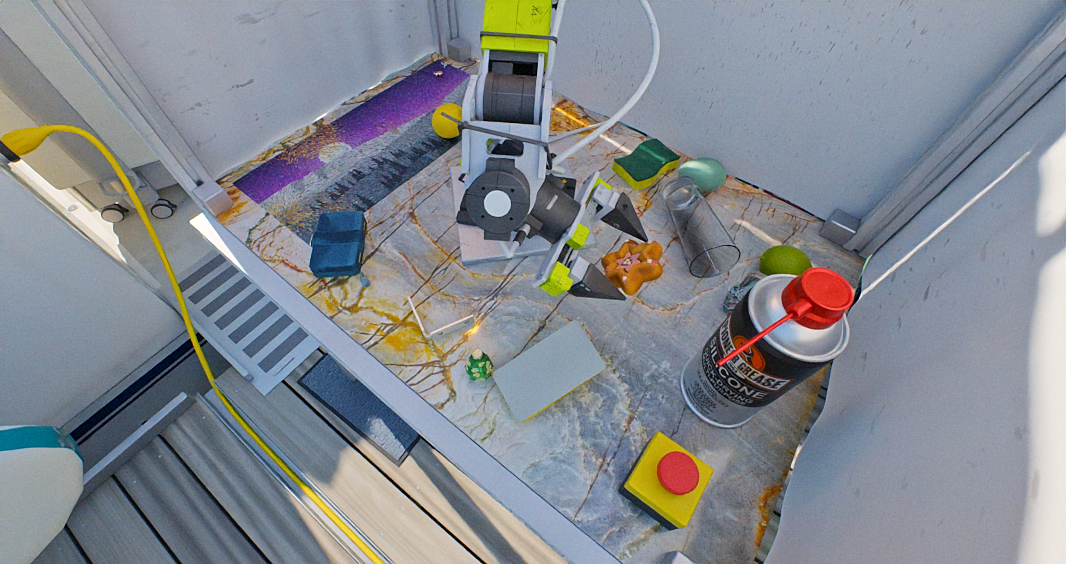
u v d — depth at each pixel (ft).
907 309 1.550
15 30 3.682
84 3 1.569
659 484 1.456
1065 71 1.396
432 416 1.748
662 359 1.911
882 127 1.963
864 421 1.375
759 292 1.357
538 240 2.221
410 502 3.912
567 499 1.581
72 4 1.543
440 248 2.223
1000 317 1.096
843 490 1.288
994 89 1.545
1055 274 1.007
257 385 4.462
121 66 1.753
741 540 1.517
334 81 2.774
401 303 2.031
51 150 4.453
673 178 2.575
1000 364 0.963
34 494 2.598
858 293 4.155
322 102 2.775
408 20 2.981
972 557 0.774
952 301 1.338
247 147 2.515
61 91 4.151
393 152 2.626
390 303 2.030
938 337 1.319
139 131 1.990
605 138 2.766
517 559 3.686
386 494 3.942
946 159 1.791
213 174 2.442
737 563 1.476
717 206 2.455
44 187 6.005
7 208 3.196
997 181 1.479
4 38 3.660
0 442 2.448
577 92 2.916
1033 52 1.415
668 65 2.415
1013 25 1.497
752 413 1.626
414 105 2.902
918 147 1.927
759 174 2.505
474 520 3.847
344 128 2.745
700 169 2.376
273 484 3.948
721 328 1.521
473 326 1.975
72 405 4.329
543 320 2.004
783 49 2.001
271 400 4.395
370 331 1.944
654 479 1.465
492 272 2.148
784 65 2.045
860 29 1.790
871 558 1.015
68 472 2.754
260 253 2.170
